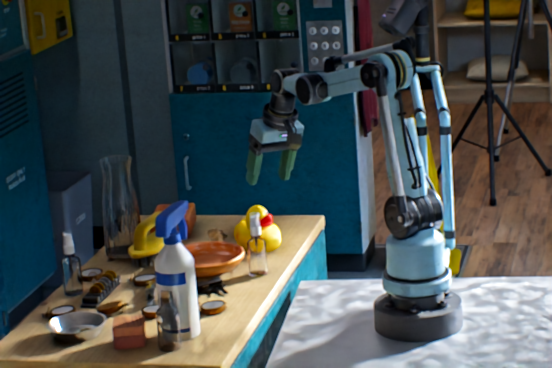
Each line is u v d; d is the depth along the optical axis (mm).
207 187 5441
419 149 2610
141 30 5659
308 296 2706
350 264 5452
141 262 2847
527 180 6506
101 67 5745
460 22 8010
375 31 8556
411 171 2418
